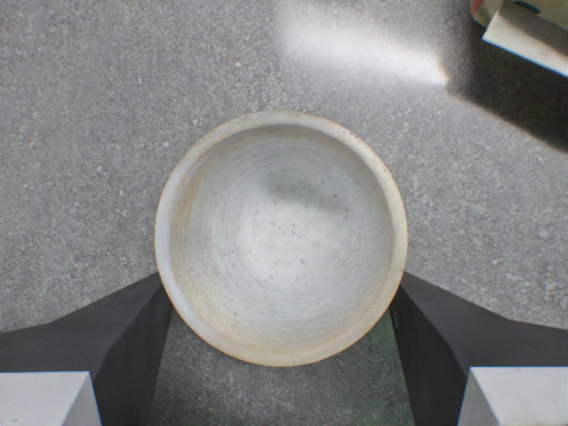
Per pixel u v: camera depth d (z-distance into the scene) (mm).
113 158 179
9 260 186
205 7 172
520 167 159
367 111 166
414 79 163
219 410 176
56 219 183
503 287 161
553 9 124
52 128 182
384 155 165
